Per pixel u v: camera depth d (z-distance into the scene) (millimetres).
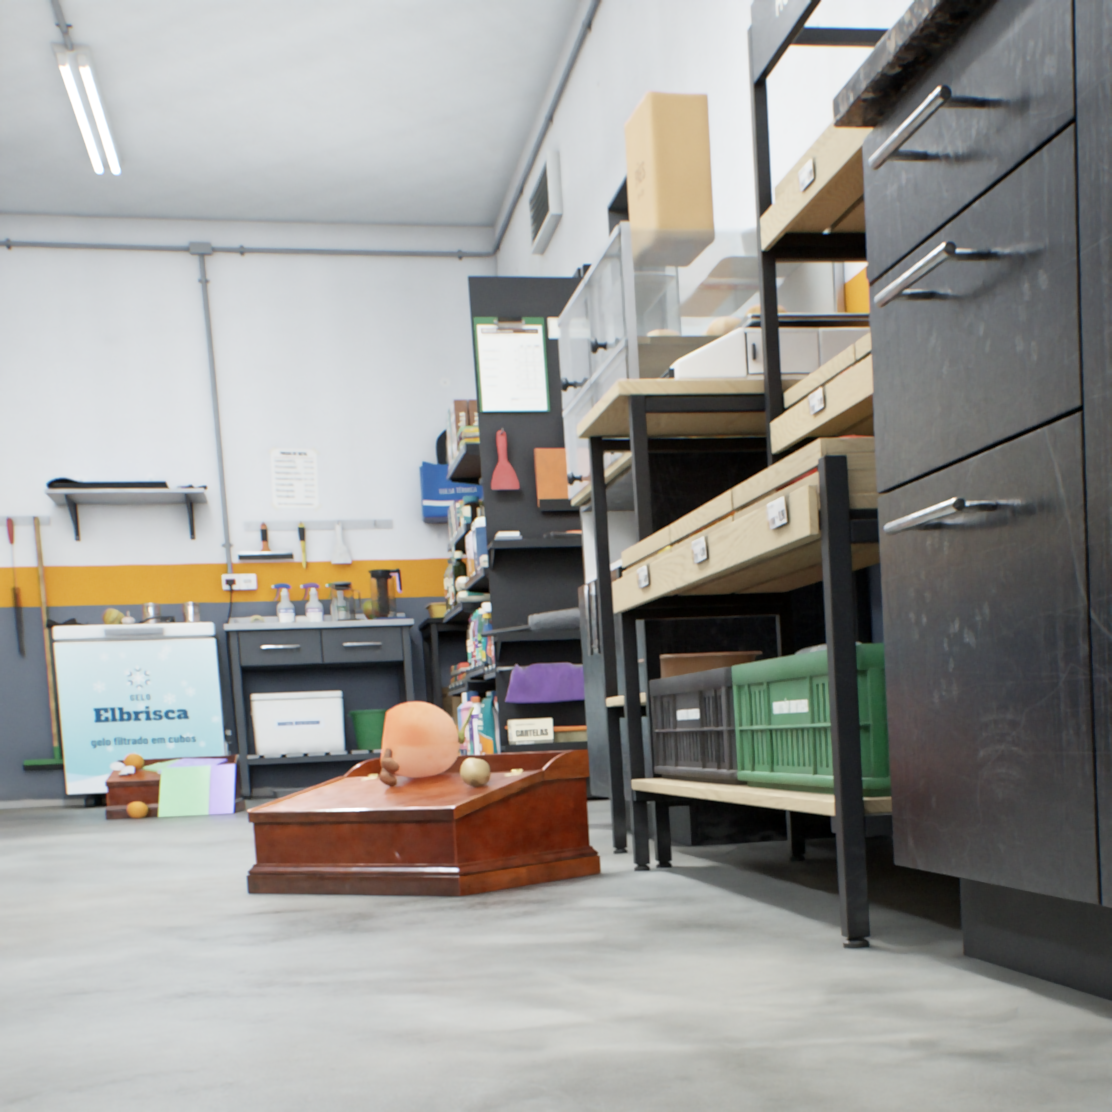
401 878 2774
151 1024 1600
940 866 1645
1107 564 1277
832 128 2700
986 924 1728
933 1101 1125
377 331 8551
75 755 7836
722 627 3577
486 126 7243
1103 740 1301
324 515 8543
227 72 6596
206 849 4294
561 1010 1561
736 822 3604
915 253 1607
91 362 8301
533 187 7063
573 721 6087
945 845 1629
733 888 2634
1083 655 1324
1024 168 1375
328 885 2858
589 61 6006
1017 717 1449
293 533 8518
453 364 8630
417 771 2989
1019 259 1392
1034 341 1374
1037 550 1391
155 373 8359
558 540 5908
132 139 7267
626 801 4263
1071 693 1348
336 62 6532
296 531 8521
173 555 8414
